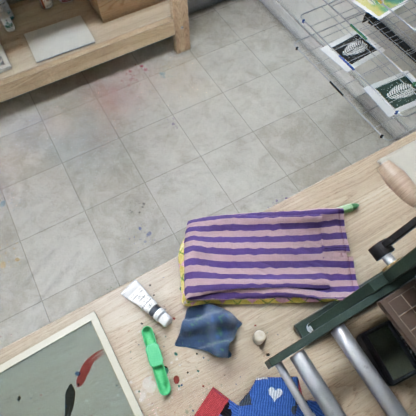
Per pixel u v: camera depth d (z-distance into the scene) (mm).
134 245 1684
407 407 657
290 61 2171
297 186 1804
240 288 718
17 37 1975
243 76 2125
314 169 1845
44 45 1928
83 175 1851
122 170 1861
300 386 675
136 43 2014
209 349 690
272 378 671
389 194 844
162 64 2177
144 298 732
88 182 1833
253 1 2412
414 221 590
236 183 1817
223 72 2142
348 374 682
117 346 710
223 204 1768
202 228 795
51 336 714
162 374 686
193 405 664
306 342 556
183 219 1737
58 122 2001
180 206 1767
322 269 754
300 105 2025
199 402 666
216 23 2325
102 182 1832
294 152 1891
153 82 2116
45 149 1924
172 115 2009
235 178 1829
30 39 1950
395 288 589
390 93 1395
